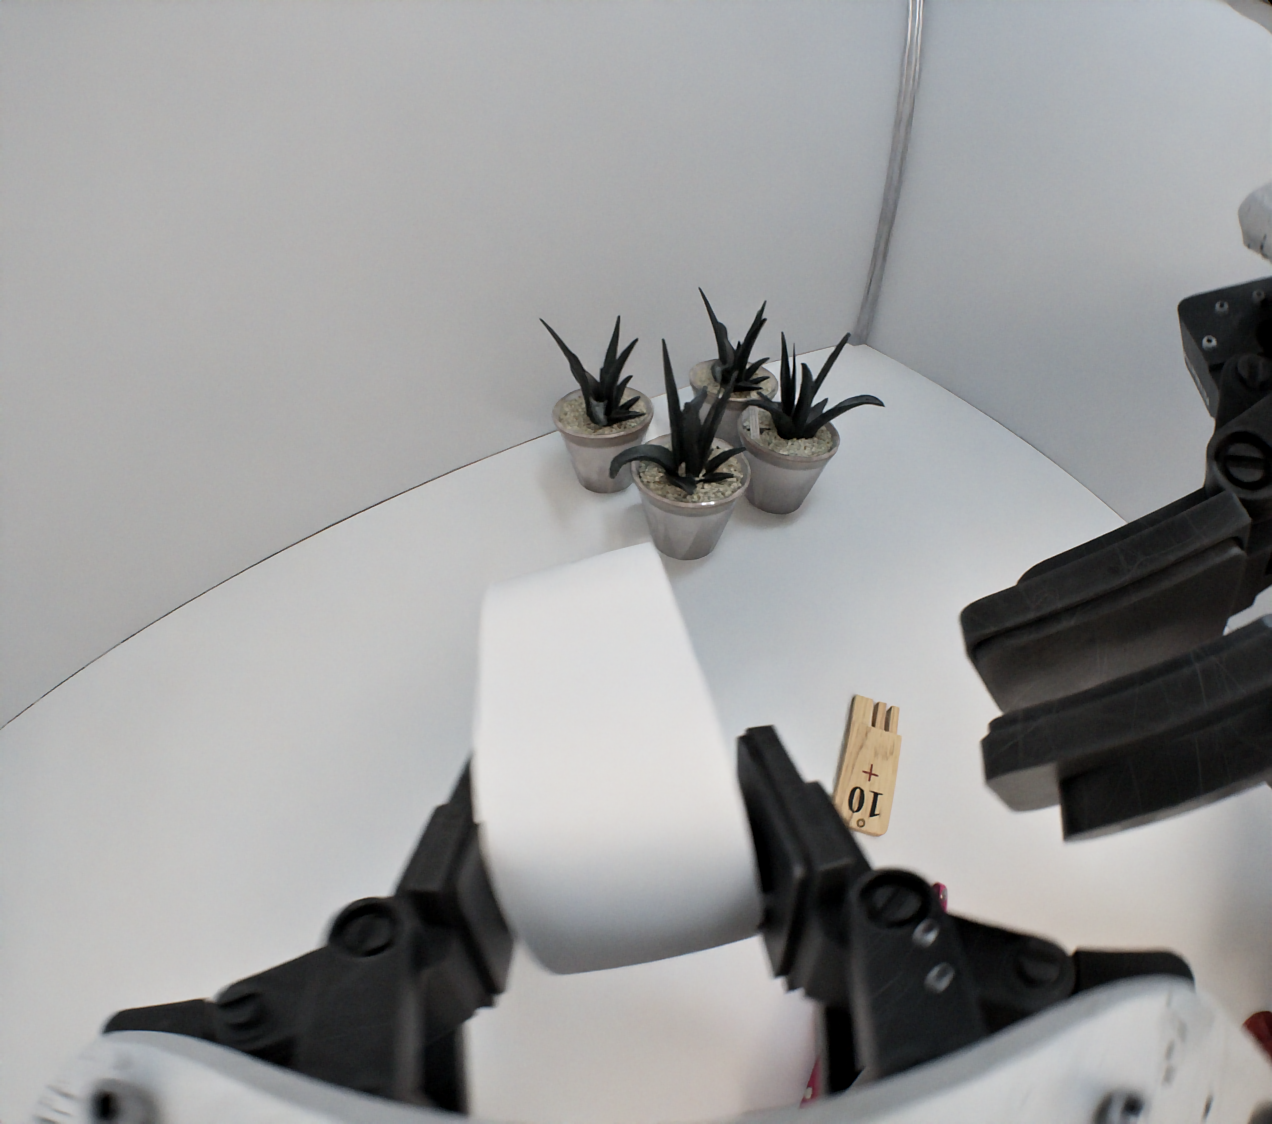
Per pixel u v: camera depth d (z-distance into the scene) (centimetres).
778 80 37.4
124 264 19.8
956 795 28.9
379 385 42.6
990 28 25.6
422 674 37.3
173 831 25.9
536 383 53.2
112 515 30.9
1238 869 15.8
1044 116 29.7
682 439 39.2
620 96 33.3
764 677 36.7
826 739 33.0
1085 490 52.7
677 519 39.1
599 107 33.4
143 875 22.6
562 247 43.1
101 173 13.4
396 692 36.1
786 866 5.6
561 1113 16.7
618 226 44.4
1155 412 38.5
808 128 44.1
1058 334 47.4
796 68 36.7
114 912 19.4
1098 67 18.0
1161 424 38.2
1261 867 14.2
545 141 33.9
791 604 41.2
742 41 32.1
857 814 28.2
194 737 31.9
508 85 28.2
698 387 49.3
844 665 37.0
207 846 25.8
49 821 22.4
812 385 37.3
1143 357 37.0
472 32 22.8
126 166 14.7
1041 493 51.8
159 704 33.6
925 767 30.7
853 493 50.9
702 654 38.2
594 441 43.8
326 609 41.7
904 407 64.3
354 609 41.6
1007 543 45.6
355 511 50.3
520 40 25.2
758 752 7.8
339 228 30.3
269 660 37.7
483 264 40.2
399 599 42.4
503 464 55.2
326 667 37.5
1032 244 43.7
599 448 44.7
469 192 34.3
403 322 39.8
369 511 50.7
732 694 35.8
